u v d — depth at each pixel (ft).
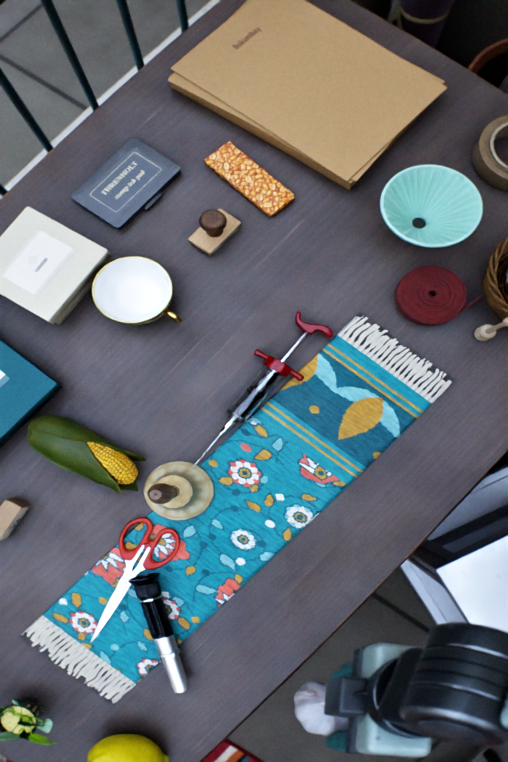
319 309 3.255
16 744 3.106
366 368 3.226
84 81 3.652
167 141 3.319
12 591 3.162
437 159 3.309
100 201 3.241
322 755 5.598
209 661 3.136
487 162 3.164
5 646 3.143
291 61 3.227
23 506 3.098
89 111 4.420
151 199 3.267
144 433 3.215
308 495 3.180
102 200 3.241
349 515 3.185
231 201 3.295
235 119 3.268
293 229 3.284
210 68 3.225
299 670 5.655
